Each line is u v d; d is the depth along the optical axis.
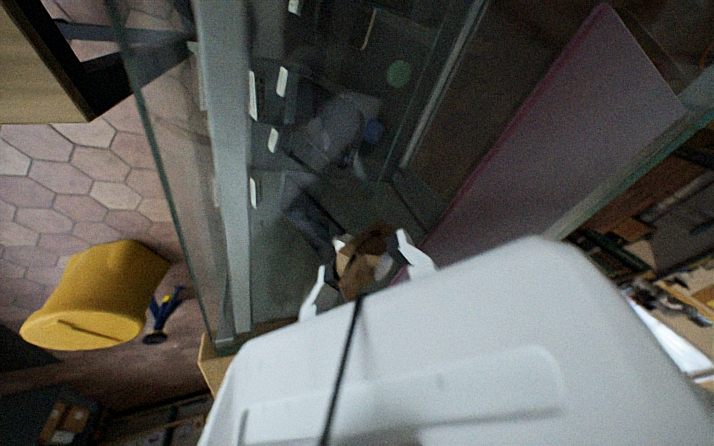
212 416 0.119
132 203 1.014
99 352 1.688
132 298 1.013
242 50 0.092
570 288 0.071
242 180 0.131
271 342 0.136
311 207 0.312
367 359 0.094
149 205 1.044
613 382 0.055
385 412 0.081
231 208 0.142
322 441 0.073
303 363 0.112
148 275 1.132
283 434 0.097
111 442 2.349
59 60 0.200
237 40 0.090
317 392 0.099
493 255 0.092
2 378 1.550
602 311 0.063
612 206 2.946
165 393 2.601
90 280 0.953
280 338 0.133
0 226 0.914
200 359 0.261
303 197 0.321
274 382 0.115
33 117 0.206
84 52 0.670
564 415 0.056
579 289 0.069
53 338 0.903
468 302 0.086
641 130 0.198
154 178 0.971
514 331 0.072
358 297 0.119
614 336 0.059
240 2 0.083
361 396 0.089
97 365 1.795
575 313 0.066
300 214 0.339
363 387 0.091
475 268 0.092
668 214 3.427
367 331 0.103
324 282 0.159
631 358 0.055
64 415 1.910
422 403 0.076
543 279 0.076
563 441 0.053
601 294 0.066
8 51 0.176
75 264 1.023
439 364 0.078
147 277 1.122
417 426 0.073
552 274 0.076
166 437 2.488
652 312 4.006
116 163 0.889
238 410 0.117
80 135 0.797
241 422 0.113
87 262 1.011
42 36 0.188
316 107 0.248
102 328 0.952
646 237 3.388
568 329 0.065
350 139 0.216
